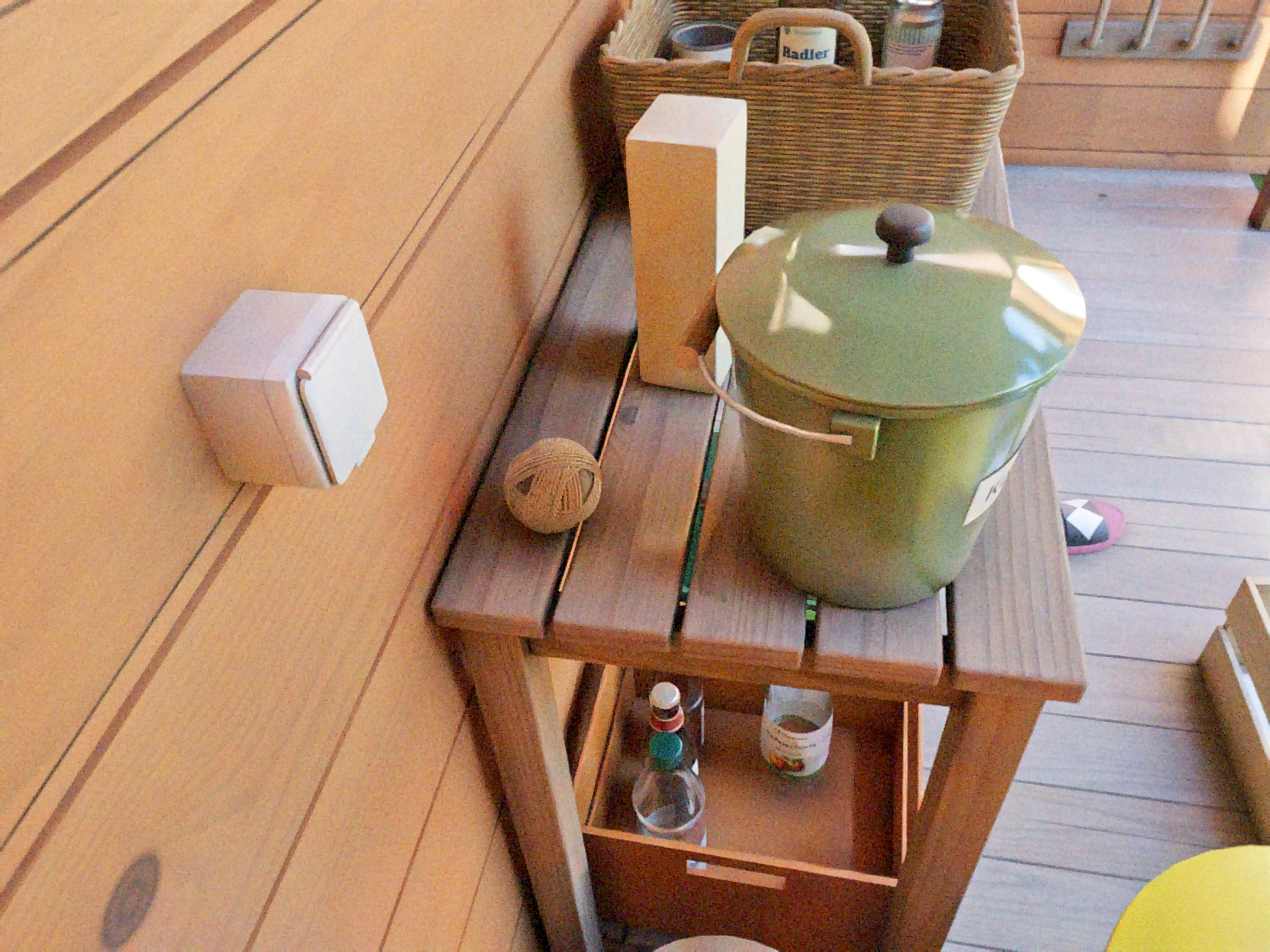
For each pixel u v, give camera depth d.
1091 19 2.407
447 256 0.647
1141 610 1.600
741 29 0.811
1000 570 0.651
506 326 0.783
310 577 0.504
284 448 0.402
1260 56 2.395
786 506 0.591
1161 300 2.206
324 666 0.528
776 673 0.671
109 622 0.358
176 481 0.389
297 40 0.446
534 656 0.725
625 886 1.080
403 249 0.579
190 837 0.420
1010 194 2.576
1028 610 0.626
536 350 0.873
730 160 0.690
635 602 0.647
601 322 0.877
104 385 0.345
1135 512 1.754
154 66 0.355
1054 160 2.660
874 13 1.058
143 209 0.356
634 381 0.814
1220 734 1.436
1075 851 1.322
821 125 0.868
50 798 0.337
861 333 0.500
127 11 0.339
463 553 0.686
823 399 0.496
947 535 0.581
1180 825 1.340
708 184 0.671
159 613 0.386
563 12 0.860
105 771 0.364
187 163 0.378
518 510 0.668
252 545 0.448
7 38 0.292
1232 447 1.859
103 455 0.347
